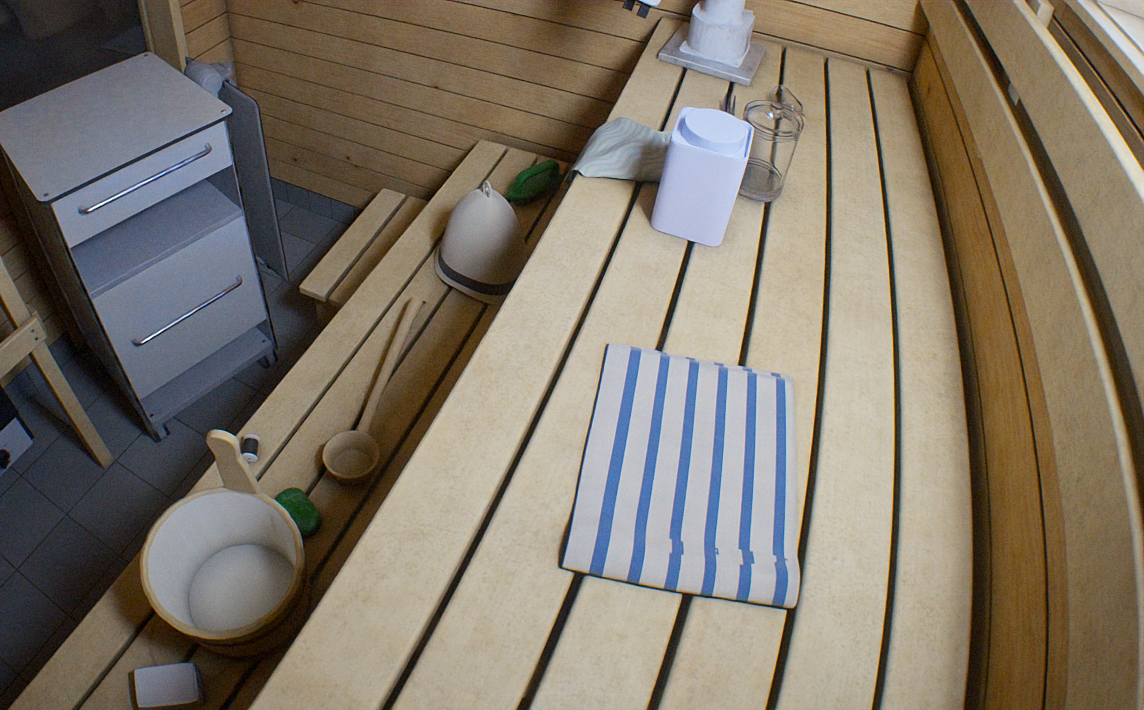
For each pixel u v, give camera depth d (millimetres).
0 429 1324
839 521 556
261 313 1758
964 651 422
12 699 1017
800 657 450
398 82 1996
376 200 2096
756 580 501
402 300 1399
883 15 1321
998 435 573
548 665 464
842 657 443
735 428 651
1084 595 286
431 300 1402
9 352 1208
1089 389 389
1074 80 545
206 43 2110
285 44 2116
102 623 796
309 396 1188
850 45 1387
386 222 2035
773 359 731
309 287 1780
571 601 1362
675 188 873
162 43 2013
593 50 1678
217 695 735
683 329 773
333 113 2177
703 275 848
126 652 766
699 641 473
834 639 459
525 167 1802
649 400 684
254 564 901
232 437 785
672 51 1354
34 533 1380
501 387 703
